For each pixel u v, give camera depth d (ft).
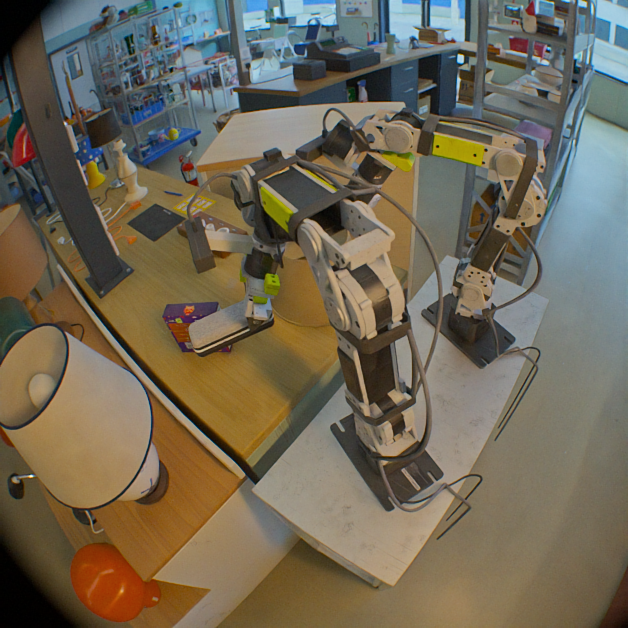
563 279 7.190
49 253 9.085
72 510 3.002
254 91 7.570
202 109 16.600
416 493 2.070
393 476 2.158
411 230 5.730
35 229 10.369
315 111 5.912
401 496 2.065
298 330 2.963
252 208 2.018
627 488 4.113
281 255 1.898
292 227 1.404
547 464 4.666
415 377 1.726
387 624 3.371
